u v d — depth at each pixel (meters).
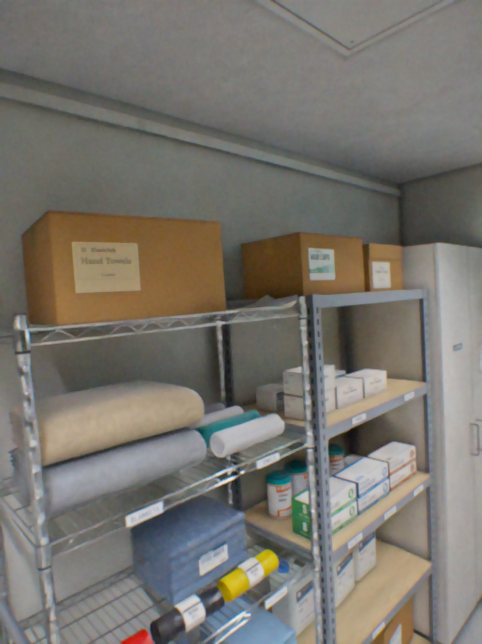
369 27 1.082
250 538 1.803
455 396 2.035
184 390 1.129
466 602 2.154
